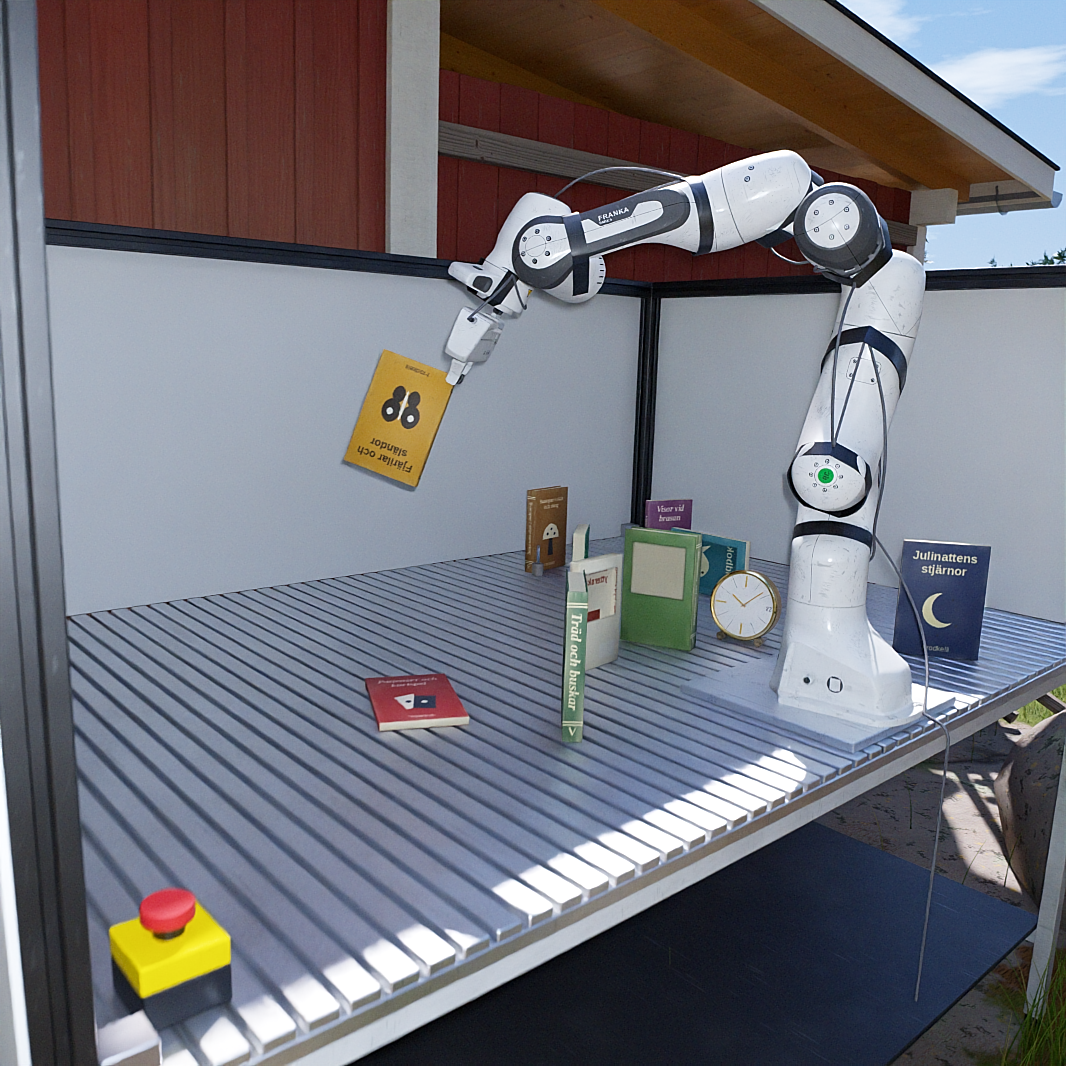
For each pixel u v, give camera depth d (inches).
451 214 89.07
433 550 88.80
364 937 31.66
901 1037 62.76
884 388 50.09
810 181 50.77
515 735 49.17
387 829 38.99
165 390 70.16
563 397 96.65
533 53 120.22
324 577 81.56
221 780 42.90
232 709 51.45
